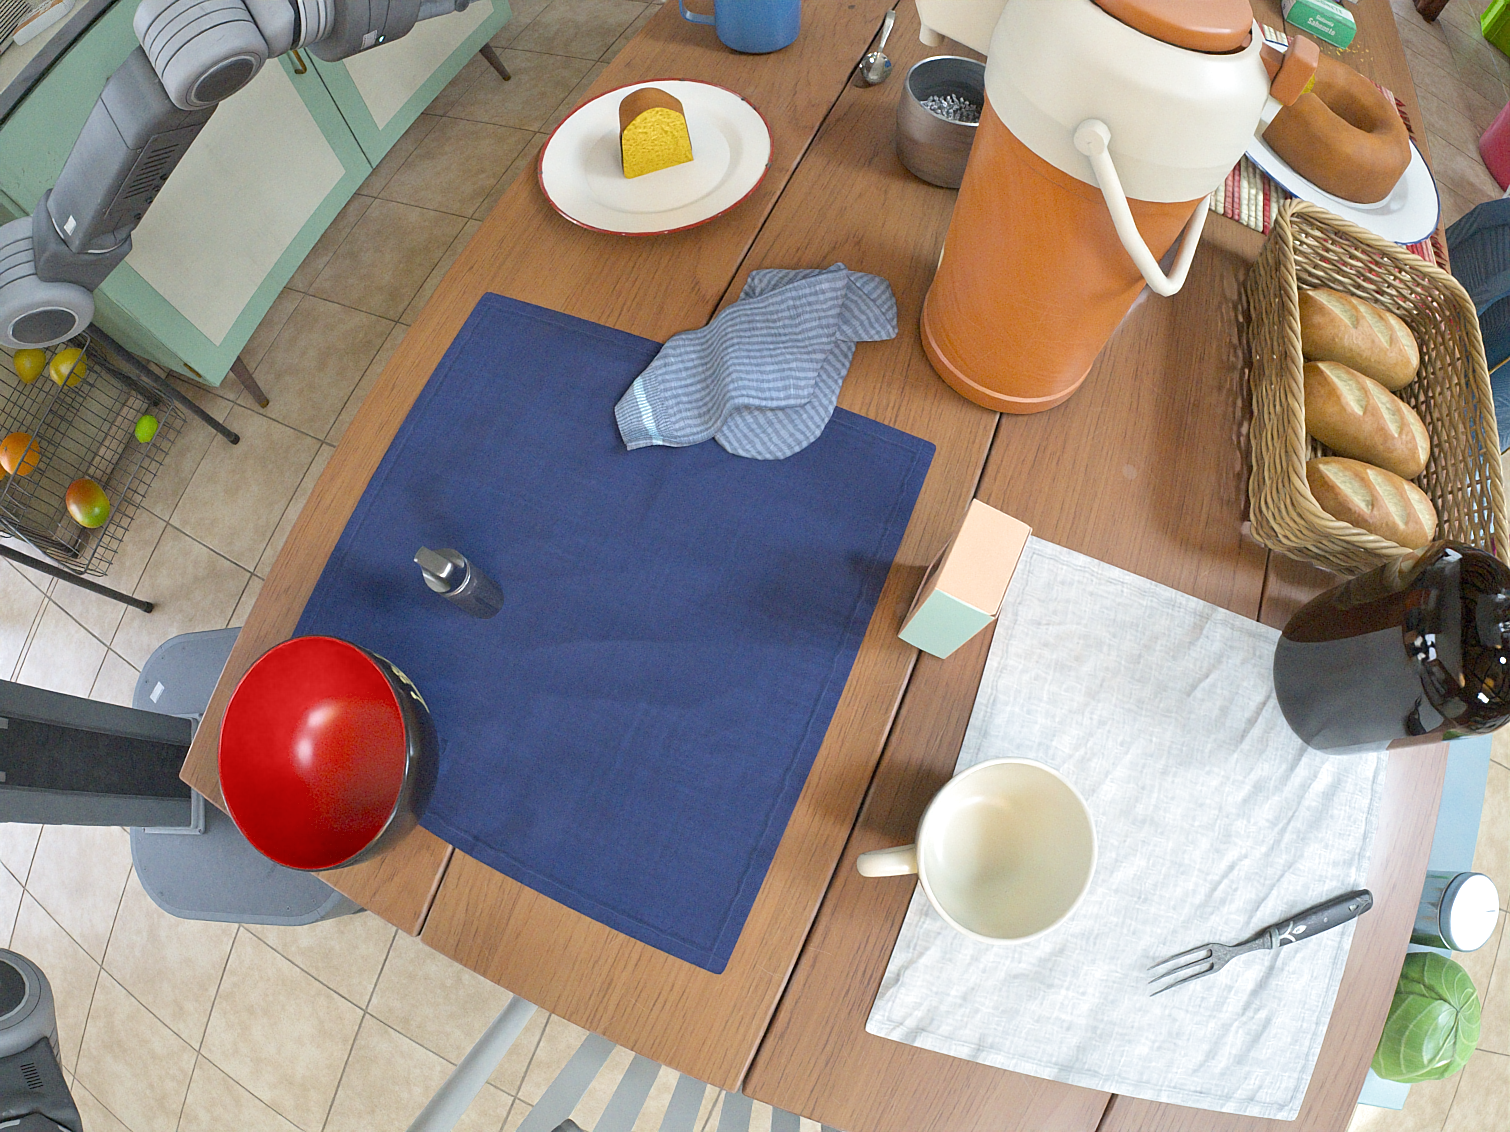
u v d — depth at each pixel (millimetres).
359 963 1077
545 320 507
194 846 883
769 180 543
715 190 529
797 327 477
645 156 524
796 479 470
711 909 400
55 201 366
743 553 457
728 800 417
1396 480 409
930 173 526
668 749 425
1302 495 380
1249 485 459
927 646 428
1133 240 283
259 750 375
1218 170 261
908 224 529
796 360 467
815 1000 386
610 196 536
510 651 442
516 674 438
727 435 474
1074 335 390
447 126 1587
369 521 467
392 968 1076
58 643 1232
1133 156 256
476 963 391
